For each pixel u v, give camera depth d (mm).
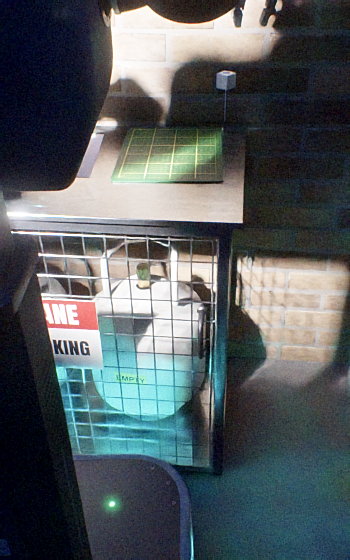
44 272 1581
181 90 1250
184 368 1302
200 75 1227
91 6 427
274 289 1536
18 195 997
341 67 1192
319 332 1607
